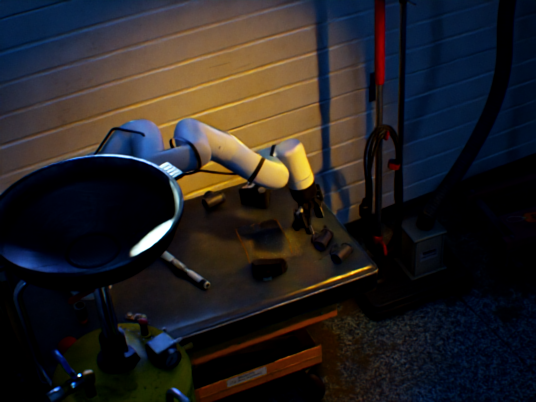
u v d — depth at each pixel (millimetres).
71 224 2038
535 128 3916
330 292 2729
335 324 3313
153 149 2412
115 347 2118
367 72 3348
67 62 2803
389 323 3300
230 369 2884
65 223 2037
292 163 2624
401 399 3020
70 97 2870
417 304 3367
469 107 3673
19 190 2021
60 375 2174
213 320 2617
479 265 3512
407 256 3386
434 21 3364
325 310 2788
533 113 3862
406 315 3326
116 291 2729
